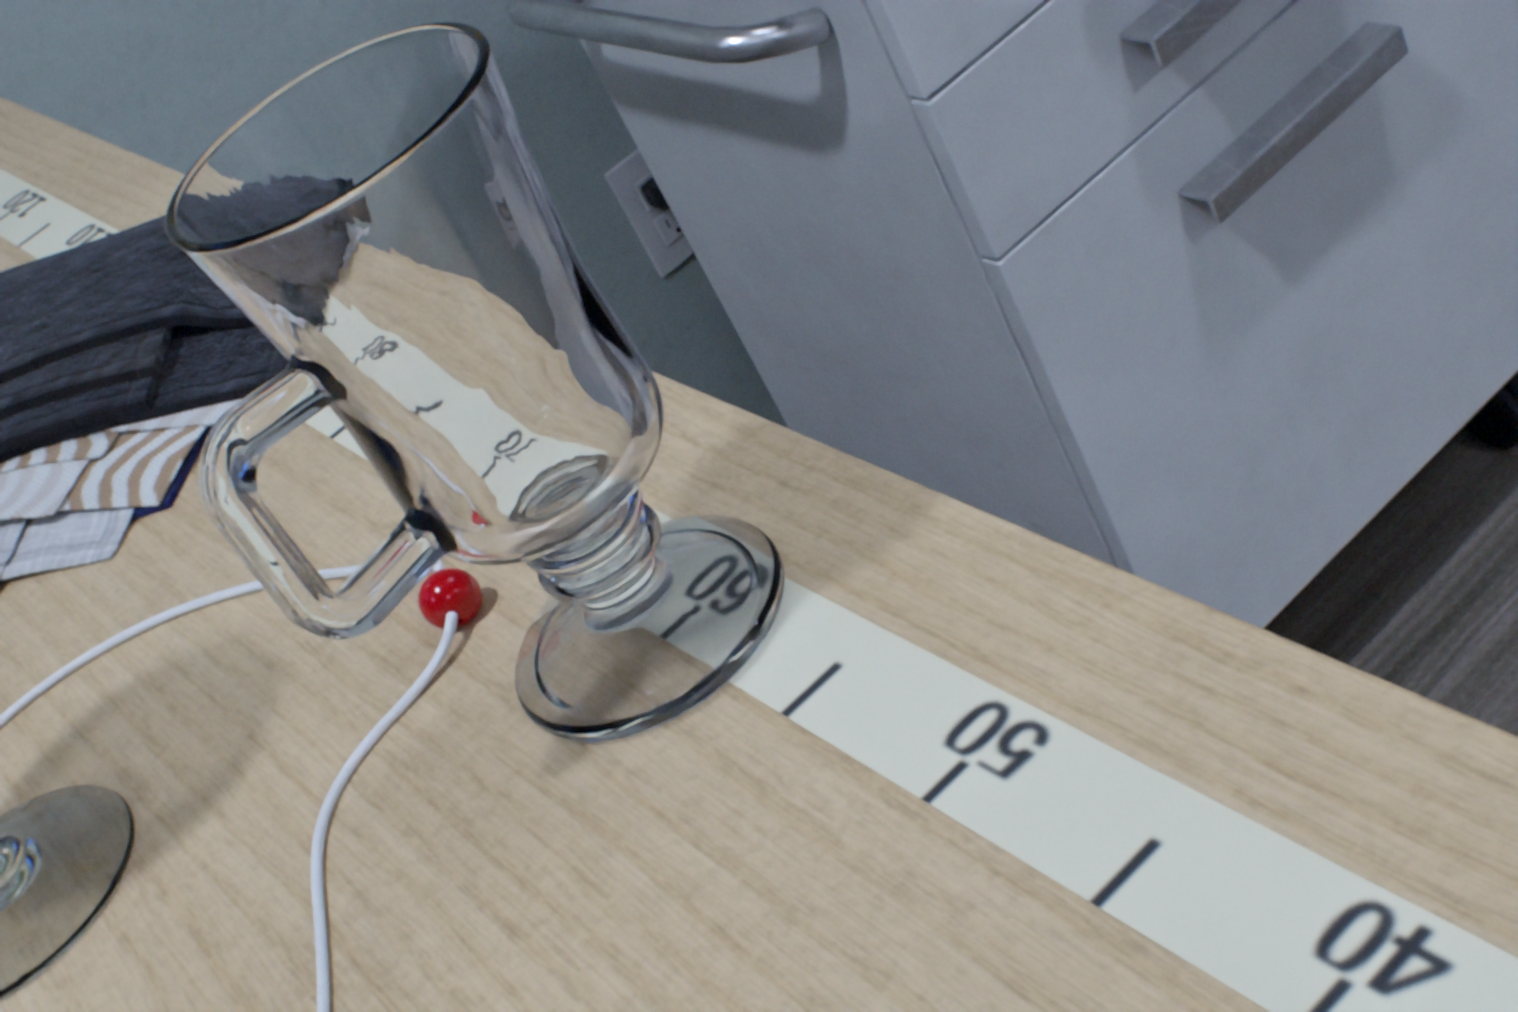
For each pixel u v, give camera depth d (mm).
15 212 972
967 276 1354
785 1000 399
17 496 693
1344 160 1471
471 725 511
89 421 702
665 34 1294
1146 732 411
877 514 504
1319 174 1460
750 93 1418
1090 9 1302
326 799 508
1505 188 1581
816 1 1266
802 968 403
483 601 550
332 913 479
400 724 524
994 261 1320
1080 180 1335
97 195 940
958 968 387
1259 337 1470
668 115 1546
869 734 445
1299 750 391
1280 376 1493
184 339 732
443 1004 440
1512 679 1600
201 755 553
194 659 592
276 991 466
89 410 702
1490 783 366
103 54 1561
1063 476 1442
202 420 695
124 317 729
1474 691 1607
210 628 601
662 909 433
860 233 1432
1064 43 1297
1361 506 1585
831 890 416
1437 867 358
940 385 1497
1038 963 379
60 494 687
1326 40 1428
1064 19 1292
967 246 1327
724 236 1618
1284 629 1746
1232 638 421
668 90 1517
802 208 1477
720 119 1482
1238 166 1377
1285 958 357
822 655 472
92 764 573
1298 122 1391
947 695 444
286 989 465
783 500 526
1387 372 1560
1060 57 1298
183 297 732
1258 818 383
